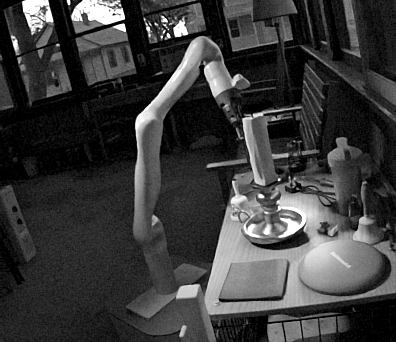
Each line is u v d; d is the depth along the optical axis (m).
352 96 1.891
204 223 2.813
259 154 1.039
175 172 4.059
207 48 1.201
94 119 4.774
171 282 1.562
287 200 1.323
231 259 1.062
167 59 4.665
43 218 3.658
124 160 4.994
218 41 4.577
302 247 1.031
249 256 1.055
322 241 1.033
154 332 1.373
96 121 4.780
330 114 1.693
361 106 1.704
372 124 1.623
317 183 1.392
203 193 3.351
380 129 1.407
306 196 1.315
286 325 1.526
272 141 2.578
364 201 0.950
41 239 3.184
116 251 2.702
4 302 2.327
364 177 1.340
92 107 4.711
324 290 0.825
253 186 1.073
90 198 3.900
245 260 1.041
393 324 1.439
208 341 0.780
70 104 5.199
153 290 1.617
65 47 4.954
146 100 4.587
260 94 4.575
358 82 1.627
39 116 5.362
